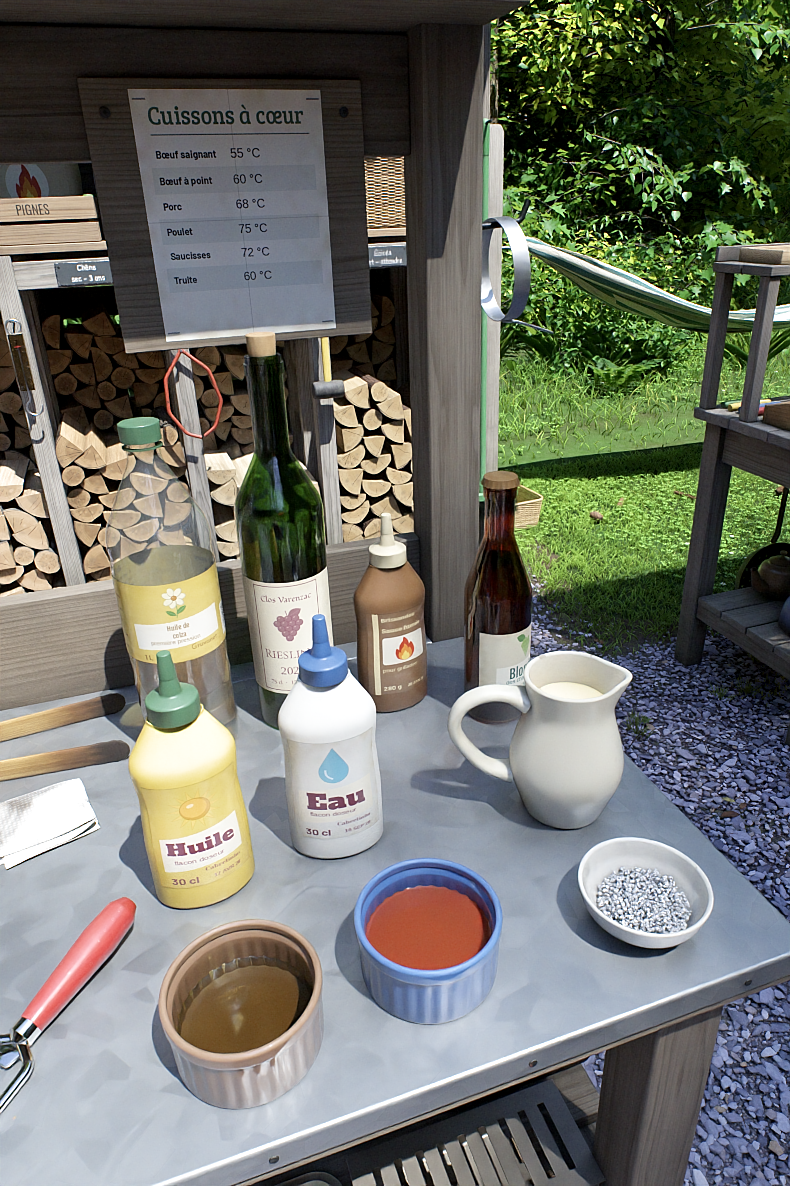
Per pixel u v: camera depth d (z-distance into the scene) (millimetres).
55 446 2492
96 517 2640
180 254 657
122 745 693
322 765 547
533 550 3235
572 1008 472
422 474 810
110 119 604
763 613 2208
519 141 12113
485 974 468
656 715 2207
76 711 748
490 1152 735
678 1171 644
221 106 624
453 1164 689
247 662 846
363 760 558
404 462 2917
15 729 729
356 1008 477
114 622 779
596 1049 478
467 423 780
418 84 651
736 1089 1279
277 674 703
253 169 649
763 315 1852
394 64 658
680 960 499
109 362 2866
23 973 506
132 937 528
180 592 621
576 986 485
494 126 2965
